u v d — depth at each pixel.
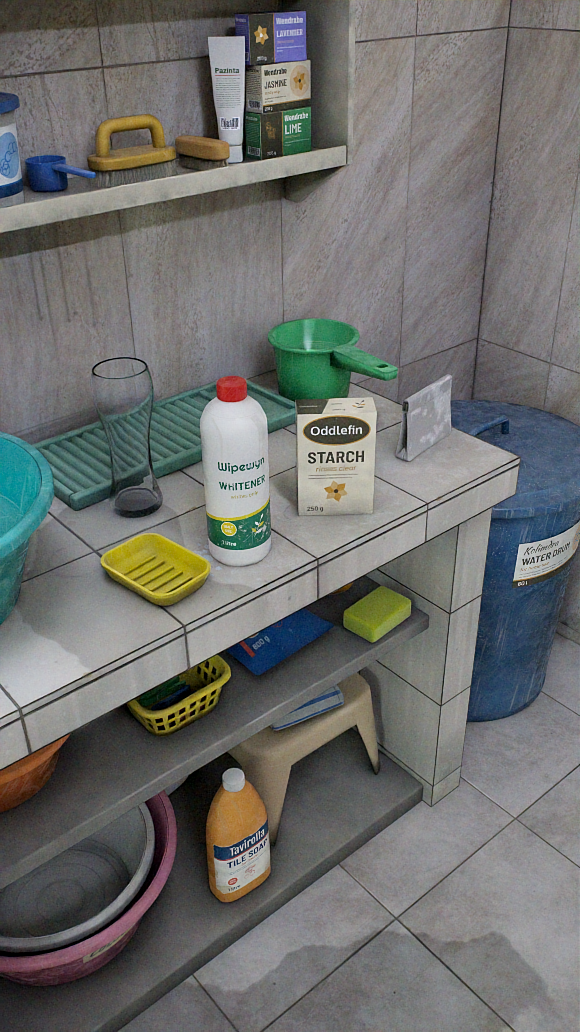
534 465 1.659
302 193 1.462
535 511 1.564
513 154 1.764
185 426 1.414
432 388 1.330
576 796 1.718
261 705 1.326
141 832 1.459
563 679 1.990
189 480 1.302
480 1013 1.373
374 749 1.680
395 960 1.447
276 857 1.560
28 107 1.176
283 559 1.131
